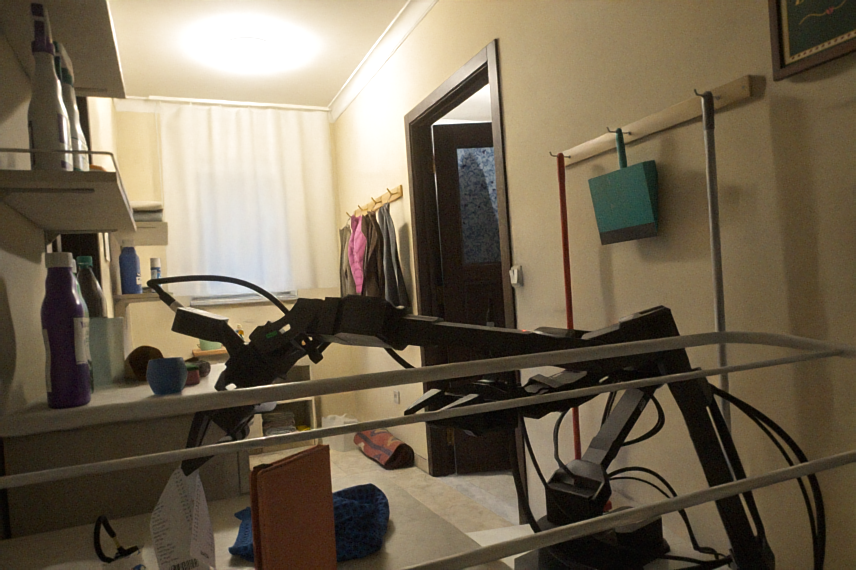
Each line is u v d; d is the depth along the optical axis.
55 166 0.955
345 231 4.457
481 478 3.406
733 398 0.568
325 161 4.757
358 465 3.861
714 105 1.570
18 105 1.225
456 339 0.588
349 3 3.161
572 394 0.302
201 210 4.451
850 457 0.217
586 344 0.521
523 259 2.476
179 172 4.449
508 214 2.554
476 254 3.509
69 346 0.962
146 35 3.358
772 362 0.360
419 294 3.490
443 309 3.535
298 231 4.715
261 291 0.702
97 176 0.946
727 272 1.583
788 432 1.456
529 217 2.415
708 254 1.634
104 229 1.437
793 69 1.359
